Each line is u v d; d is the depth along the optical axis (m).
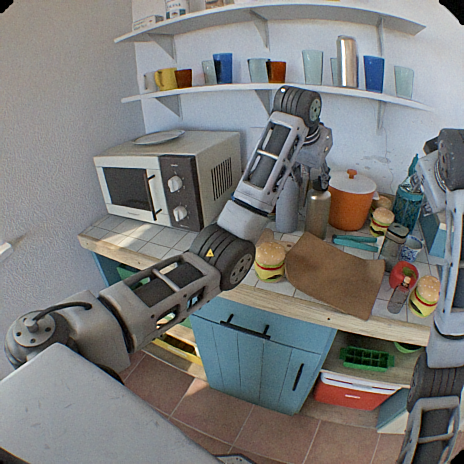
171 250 0.810
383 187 0.880
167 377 1.326
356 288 0.607
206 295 0.407
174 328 1.106
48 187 0.825
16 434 0.087
